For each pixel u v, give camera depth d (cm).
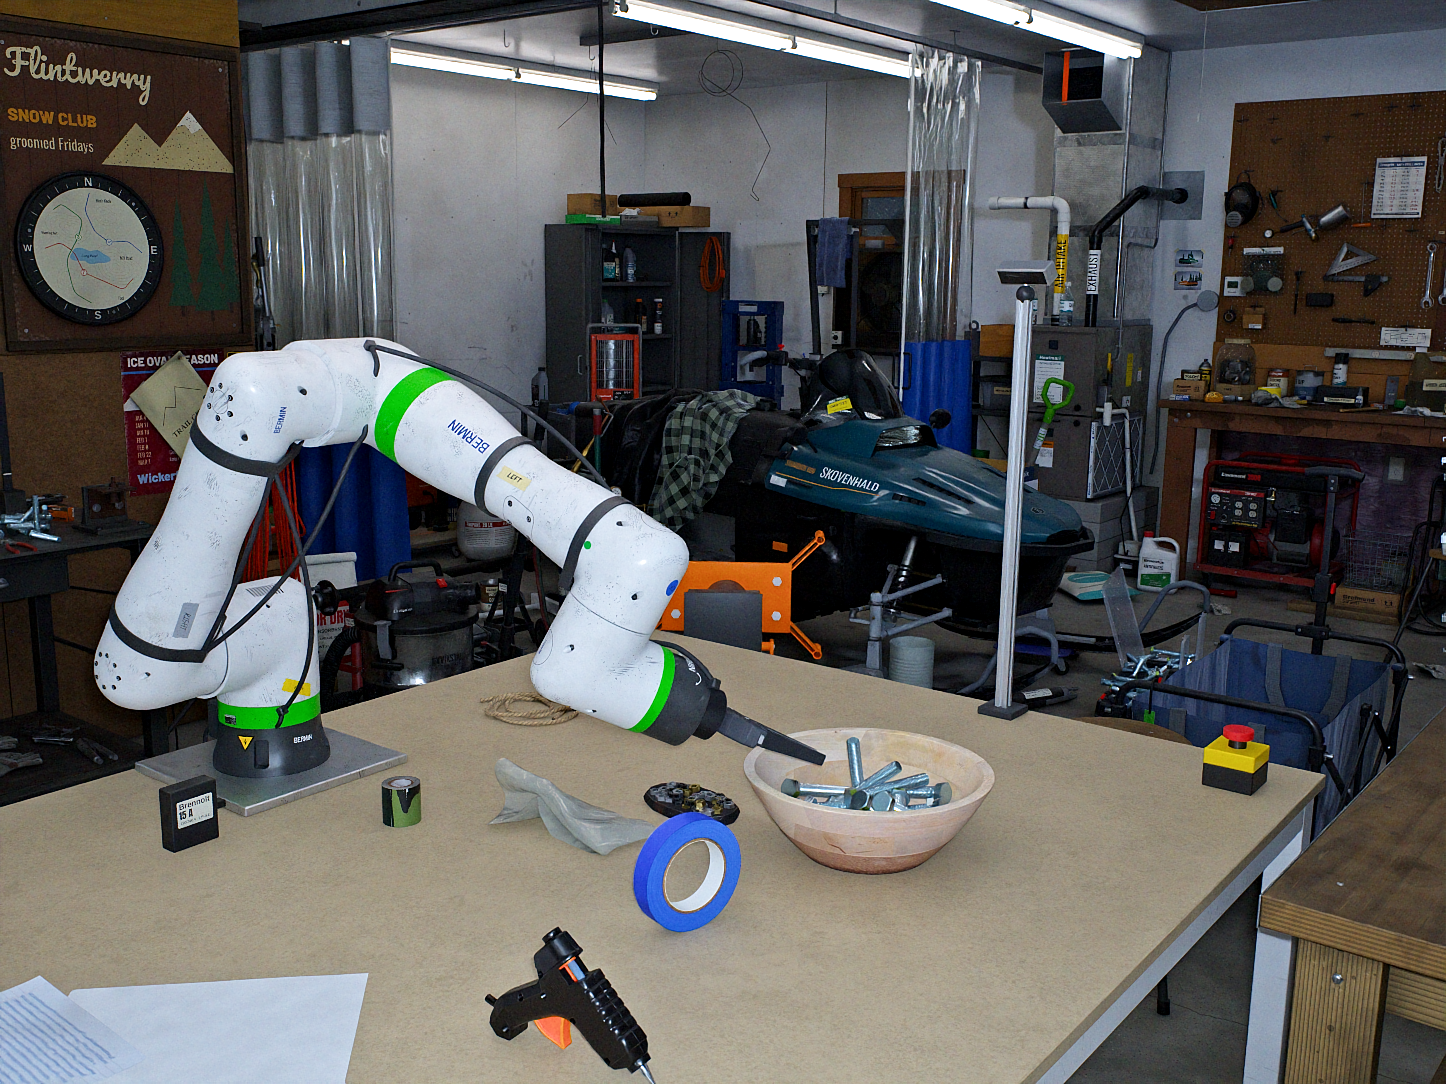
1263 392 664.5
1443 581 640.0
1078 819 179.6
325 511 166.0
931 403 696.9
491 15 567.3
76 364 436.3
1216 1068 282.0
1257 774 189.3
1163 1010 301.6
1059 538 493.7
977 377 838.0
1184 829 176.8
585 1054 124.8
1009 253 815.0
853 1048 126.3
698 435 593.3
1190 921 154.8
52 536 363.3
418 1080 120.5
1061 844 171.7
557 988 122.2
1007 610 218.2
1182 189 742.0
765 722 216.4
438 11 568.8
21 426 425.6
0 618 428.3
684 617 300.1
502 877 160.6
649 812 180.2
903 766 178.4
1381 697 371.0
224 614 167.9
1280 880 158.6
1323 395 684.0
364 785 188.3
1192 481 696.6
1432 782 189.8
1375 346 696.3
